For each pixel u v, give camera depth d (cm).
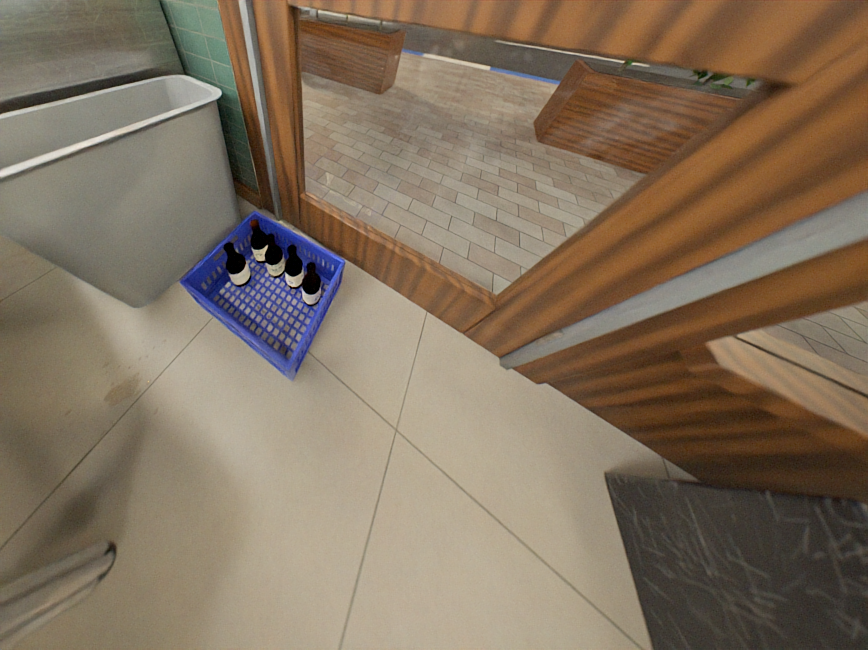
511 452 56.2
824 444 37.6
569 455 56.5
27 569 41.6
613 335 45.7
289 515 47.6
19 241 43.9
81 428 54.5
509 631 40.4
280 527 46.5
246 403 59.5
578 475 54.2
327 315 76.2
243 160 94.8
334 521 47.4
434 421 59.3
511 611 41.7
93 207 50.2
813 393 33.6
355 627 39.8
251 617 39.8
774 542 33.0
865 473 36.6
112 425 55.1
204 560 43.4
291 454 53.7
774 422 39.9
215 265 76.7
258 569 43.1
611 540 48.0
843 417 31.8
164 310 74.1
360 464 53.2
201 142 66.5
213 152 71.6
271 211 105.6
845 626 27.4
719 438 46.8
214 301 76.8
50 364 62.5
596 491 52.6
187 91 74.9
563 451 56.9
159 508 47.2
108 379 61.1
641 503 46.8
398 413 60.0
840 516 29.6
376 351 69.7
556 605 42.4
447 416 60.2
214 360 65.5
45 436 53.2
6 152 50.8
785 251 27.3
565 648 39.7
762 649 31.4
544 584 43.9
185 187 68.1
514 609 41.9
